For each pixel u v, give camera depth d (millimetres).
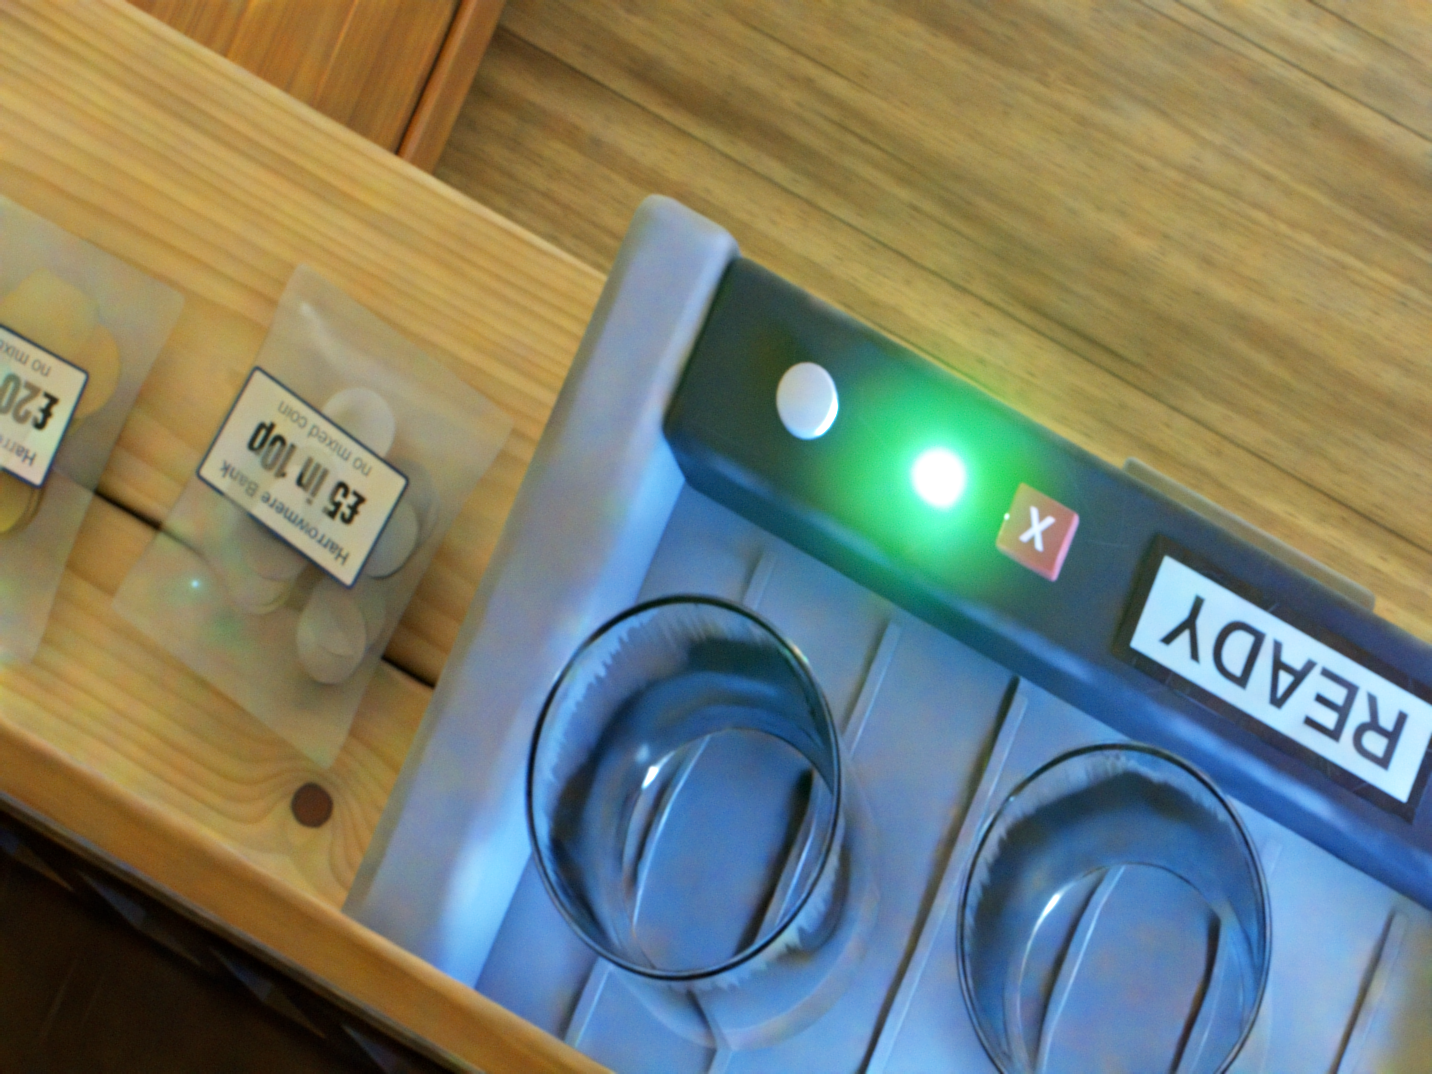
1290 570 951
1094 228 2094
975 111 2106
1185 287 2087
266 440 1136
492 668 948
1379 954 967
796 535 974
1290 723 942
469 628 951
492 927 966
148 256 1190
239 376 1183
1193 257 2090
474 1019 617
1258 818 974
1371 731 941
